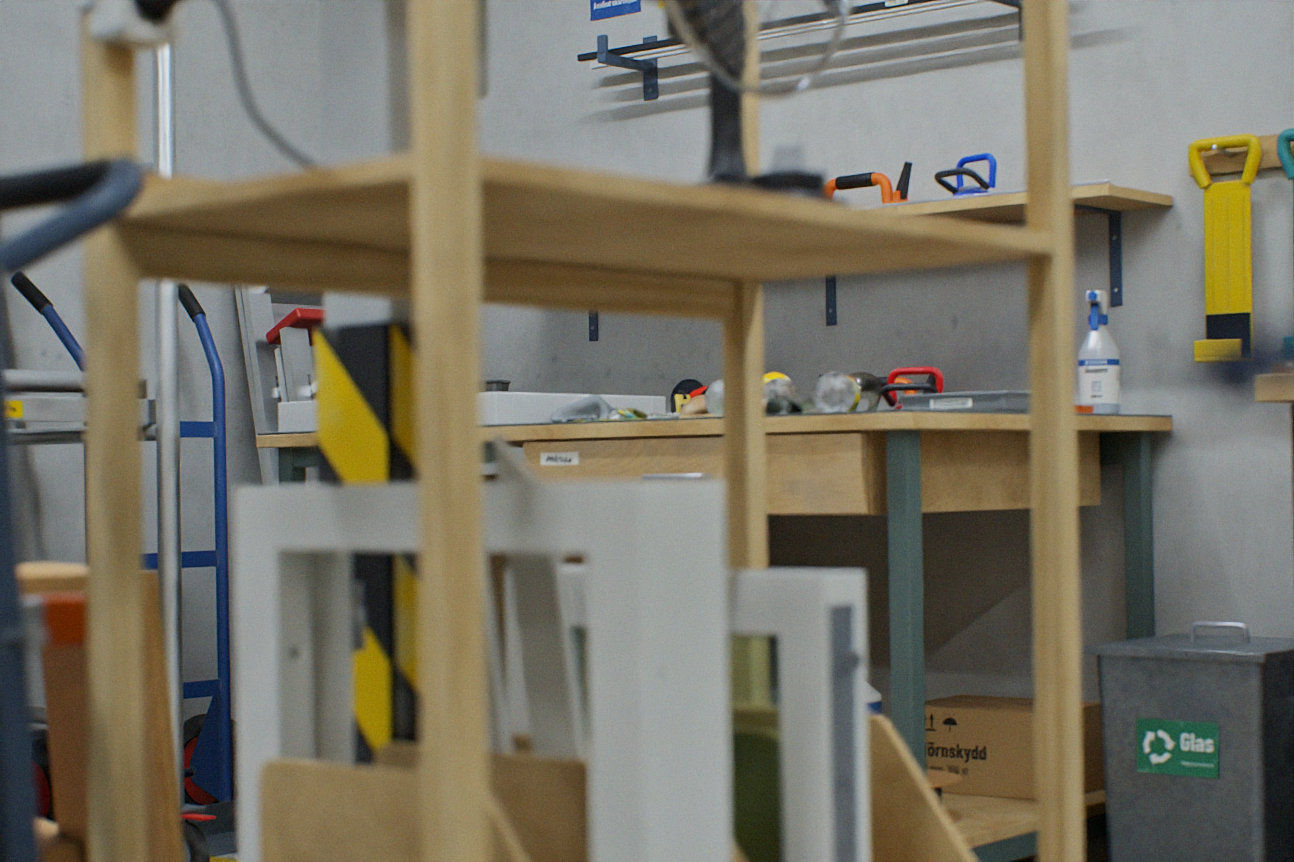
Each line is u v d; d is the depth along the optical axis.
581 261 2.275
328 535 1.945
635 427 3.851
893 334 4.581
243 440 5.271
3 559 1.662
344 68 2.256
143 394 4.328
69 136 4.915
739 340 2.522
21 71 4.824
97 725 1.859
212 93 5.223
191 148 5.172
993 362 4.430
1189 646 3.749
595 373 5.100
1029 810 3.900
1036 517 2.278
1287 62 4.038
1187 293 4.163
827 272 2.445
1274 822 3.638
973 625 4.458
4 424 1.677
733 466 2.527
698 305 2.472
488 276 2.218
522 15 5.248
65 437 4.428
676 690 1.746
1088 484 4.115
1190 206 4.159
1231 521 4.106
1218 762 3.656
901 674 3.536
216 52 5.235
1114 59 4.261
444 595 1.599
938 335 4.512
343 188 1.674
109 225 1.855
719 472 3.743
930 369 4.213
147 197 1.818
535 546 1.788
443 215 1.601
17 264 1.663
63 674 2.684
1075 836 2.268
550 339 5.189
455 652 1.596
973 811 3.899
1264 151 4.049
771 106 4.782
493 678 2.003
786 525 4.754
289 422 4.461
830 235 2.062
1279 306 4.047
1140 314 4.225
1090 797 4.043
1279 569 4.046
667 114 4.966
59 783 2.735
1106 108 4.271
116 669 1.851
